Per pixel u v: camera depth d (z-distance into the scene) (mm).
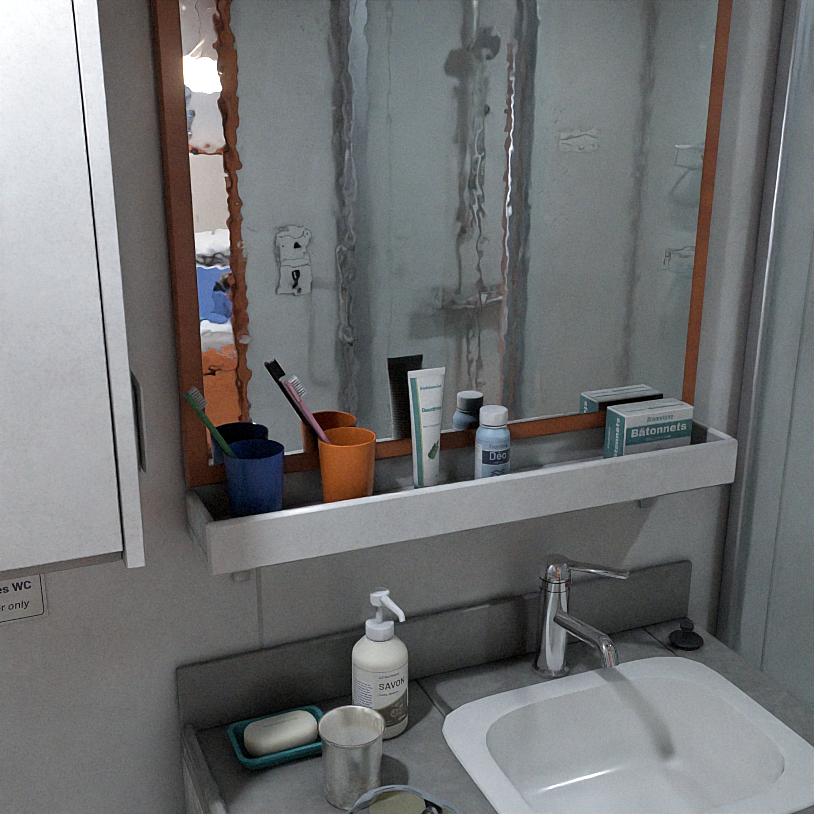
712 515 1545
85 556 940
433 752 1257
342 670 1351
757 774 1303
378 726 1180
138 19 1048
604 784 1386
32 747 1228
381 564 1344
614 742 1411
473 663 1431
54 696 1221
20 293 855
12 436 885
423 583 1378
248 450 1205
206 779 1181
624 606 1510
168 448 1188
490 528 1395
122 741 1272
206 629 1273
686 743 1408
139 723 1274
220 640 1285
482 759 1237
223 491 1229
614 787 1382
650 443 1365
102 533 940
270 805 1167
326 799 1176
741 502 1521
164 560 1225
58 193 844
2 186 827
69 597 1193
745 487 1513
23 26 801
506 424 1283
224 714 1301
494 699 1354
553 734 1373
